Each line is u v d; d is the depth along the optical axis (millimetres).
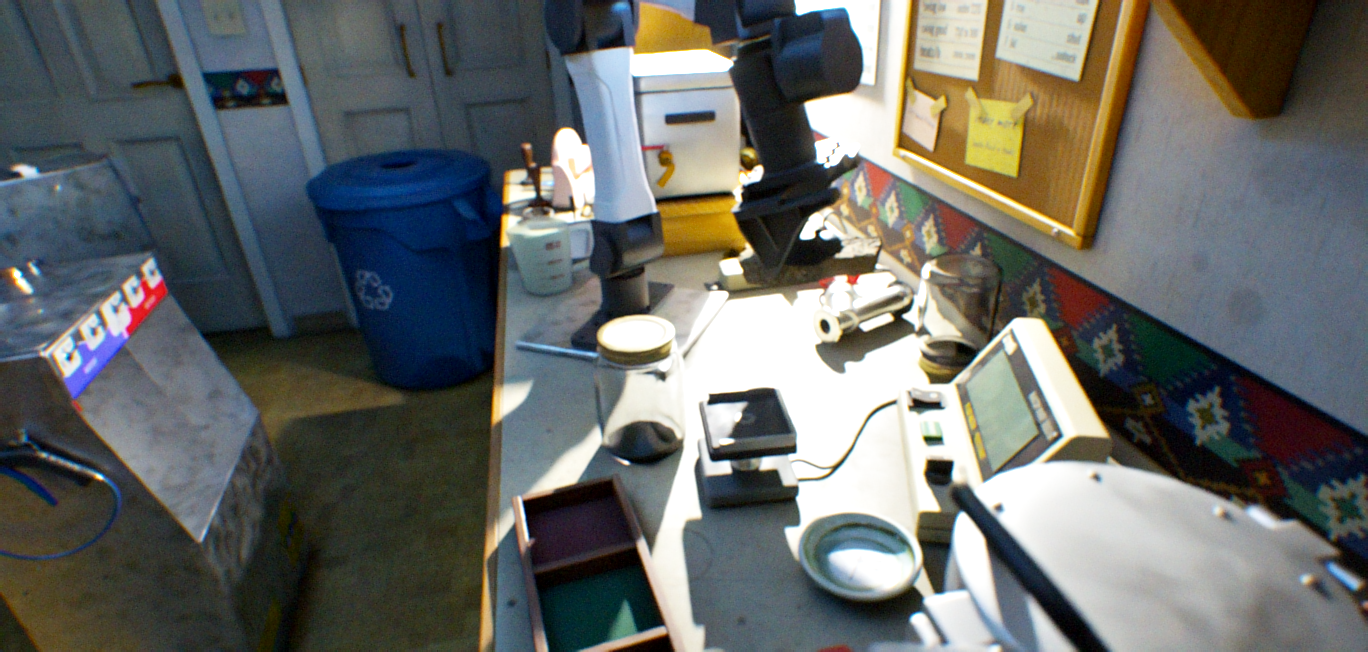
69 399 1123
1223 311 564
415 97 2671
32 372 1091
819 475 689
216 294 2938
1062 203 711
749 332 956
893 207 1083
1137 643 283
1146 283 634
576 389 844
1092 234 684
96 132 2595
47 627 1282
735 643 525
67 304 1243
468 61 2660
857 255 693
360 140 2707
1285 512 535
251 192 2698
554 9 797
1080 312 720
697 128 1127
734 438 636
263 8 2436
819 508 649
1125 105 631
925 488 609
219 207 2793
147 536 1259
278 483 1719
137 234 2333
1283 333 519
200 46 2457
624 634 527
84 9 2430
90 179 2199
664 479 693
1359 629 287
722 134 1139
